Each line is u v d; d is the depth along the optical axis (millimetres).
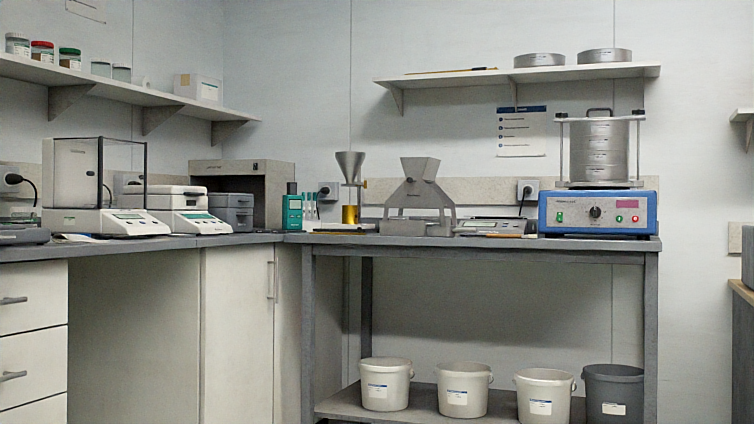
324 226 2915
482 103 3163
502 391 3071
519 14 3109
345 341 3378
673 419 2897
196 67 3395
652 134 2927
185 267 2313
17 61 2128
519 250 2445
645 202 2387
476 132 3171
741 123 2817
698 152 2869
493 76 2939
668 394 2904
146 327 2363
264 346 2658
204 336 2301
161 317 2343
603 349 2989
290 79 3479
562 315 3045
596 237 2643
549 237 2513
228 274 2425
